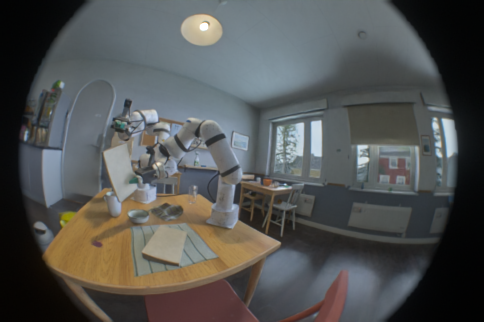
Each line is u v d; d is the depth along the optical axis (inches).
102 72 37.97
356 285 14.15
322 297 16.46
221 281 16.00
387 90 32.84
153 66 63.24
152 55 52.15
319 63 50.64
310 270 32.10
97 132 44.94
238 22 35.38
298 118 103.90
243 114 121.06
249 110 126.07
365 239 41.00
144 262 7.36
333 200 68.19
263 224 77.70
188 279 7.37
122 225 11.54
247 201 127.87
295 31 34.71
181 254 10.32
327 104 75.15
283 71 67.88
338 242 48.24
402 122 28.31
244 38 45.80
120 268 4.91
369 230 41.36
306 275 29.71
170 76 74.40
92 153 43.23
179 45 48.89
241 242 15.76
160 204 24.30
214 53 58.46
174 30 36.75
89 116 38.83
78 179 34.59
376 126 46.05
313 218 77.02
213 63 67.96
